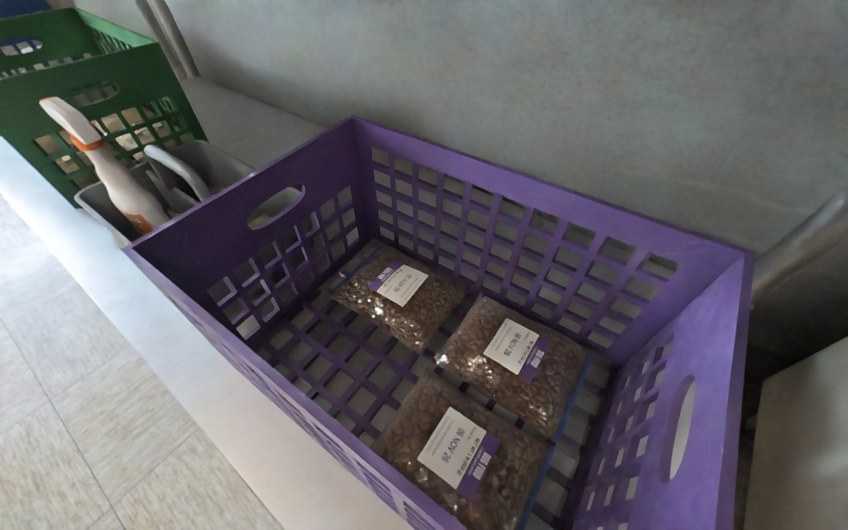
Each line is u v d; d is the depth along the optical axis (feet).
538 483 1.260
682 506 0.692
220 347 1.211
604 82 1.851
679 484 0.736
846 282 1.755
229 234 1.334
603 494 1.108
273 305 1.943
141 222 2.010
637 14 1.612
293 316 1.872
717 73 1.571
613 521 0.945
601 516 1.006
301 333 1.776
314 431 1.033
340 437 0.692
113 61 2.292
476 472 1.212
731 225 1.897
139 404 2.365
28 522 1.950
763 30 1.420
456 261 1.830
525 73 2.070
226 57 3.978
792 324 2.021
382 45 2.571
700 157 1.795
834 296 1.820
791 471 1.531
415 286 1.762
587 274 1.398
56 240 2.330
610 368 1.617
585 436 1.460
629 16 1.633
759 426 1.863
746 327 0.839
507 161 2.522
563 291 1.512
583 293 1.955
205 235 1.251
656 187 2.008
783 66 1.446
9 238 3.504
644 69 1.716
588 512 1.108
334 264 2.010
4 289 3.066
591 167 2.170
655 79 1.713
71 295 3.006
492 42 2.078
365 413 1.504
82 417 2.318
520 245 1.492
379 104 2.956
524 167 2.466
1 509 1.992
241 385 1.637
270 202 2.335
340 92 3.161
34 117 2.143
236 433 1.495
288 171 1.435
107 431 2.255
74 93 3.325
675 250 1.111
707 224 1.965
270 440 1.474
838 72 1.371
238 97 3.815
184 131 2.806
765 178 1.692
